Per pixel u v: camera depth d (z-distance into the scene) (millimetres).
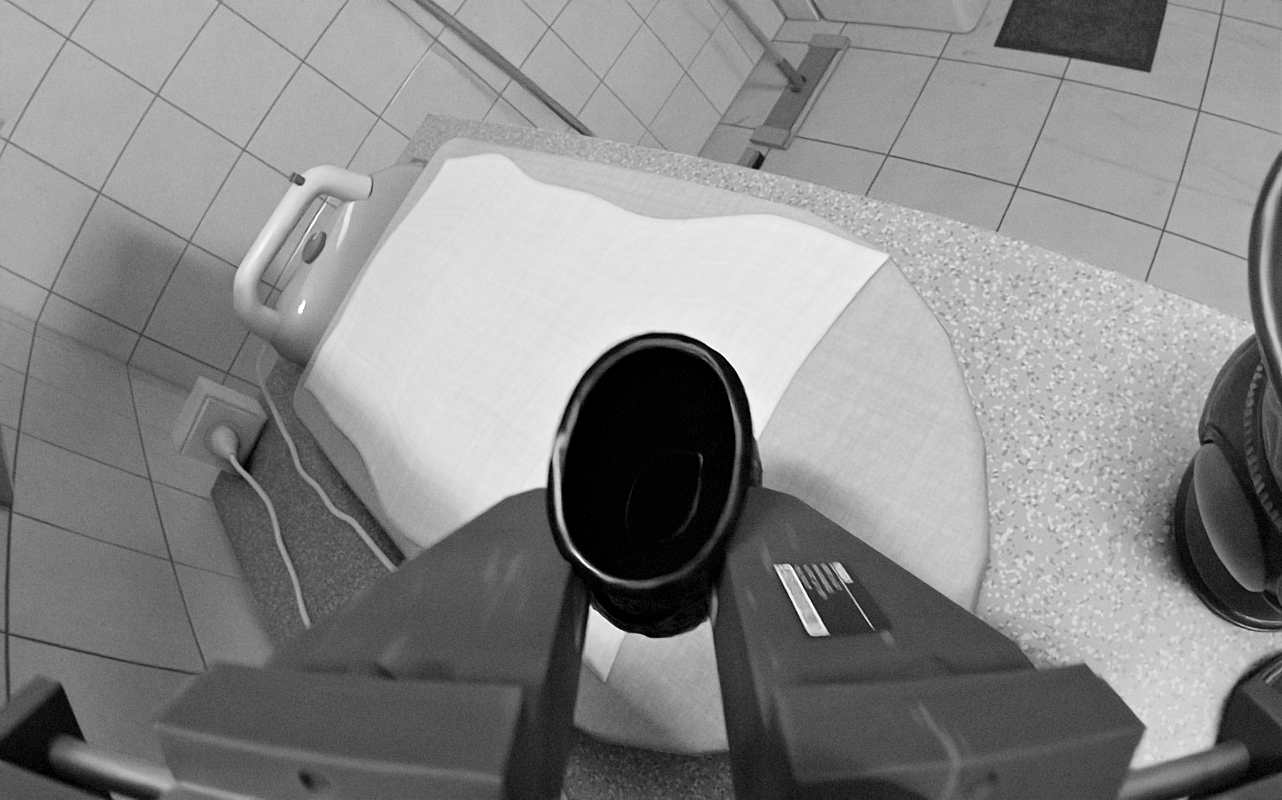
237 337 1283
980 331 378
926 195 1449
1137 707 259
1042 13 1406
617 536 123
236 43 1062
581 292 466
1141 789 54
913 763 50
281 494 765
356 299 652
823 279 361
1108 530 300
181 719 53
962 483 283
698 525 117
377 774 51
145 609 585
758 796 66
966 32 1525
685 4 1672
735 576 98
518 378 470
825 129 1682
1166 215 1107
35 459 662
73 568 555
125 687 470
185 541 756
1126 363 321
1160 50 1197
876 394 322
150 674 507
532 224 526
